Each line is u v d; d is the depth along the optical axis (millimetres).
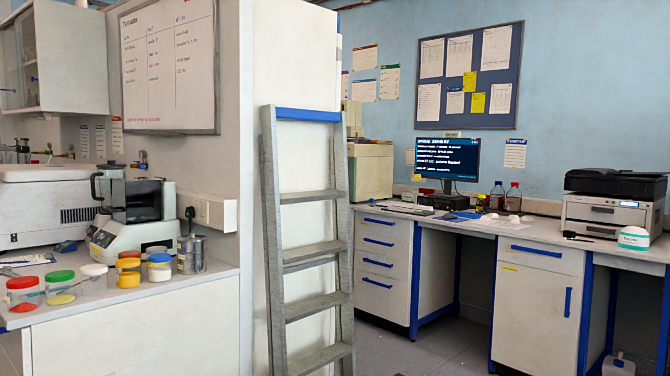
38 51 2196
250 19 1574
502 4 3130
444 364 2746
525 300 2428
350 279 1923
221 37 1629
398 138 3825
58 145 3180
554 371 2349
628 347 2689
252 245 1675
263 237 1685
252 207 1657
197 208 1709
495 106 3193
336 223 1953
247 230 1651
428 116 3587
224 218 1594
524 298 2431
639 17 2591
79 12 2307
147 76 2061
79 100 2341
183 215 1813
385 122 3912
